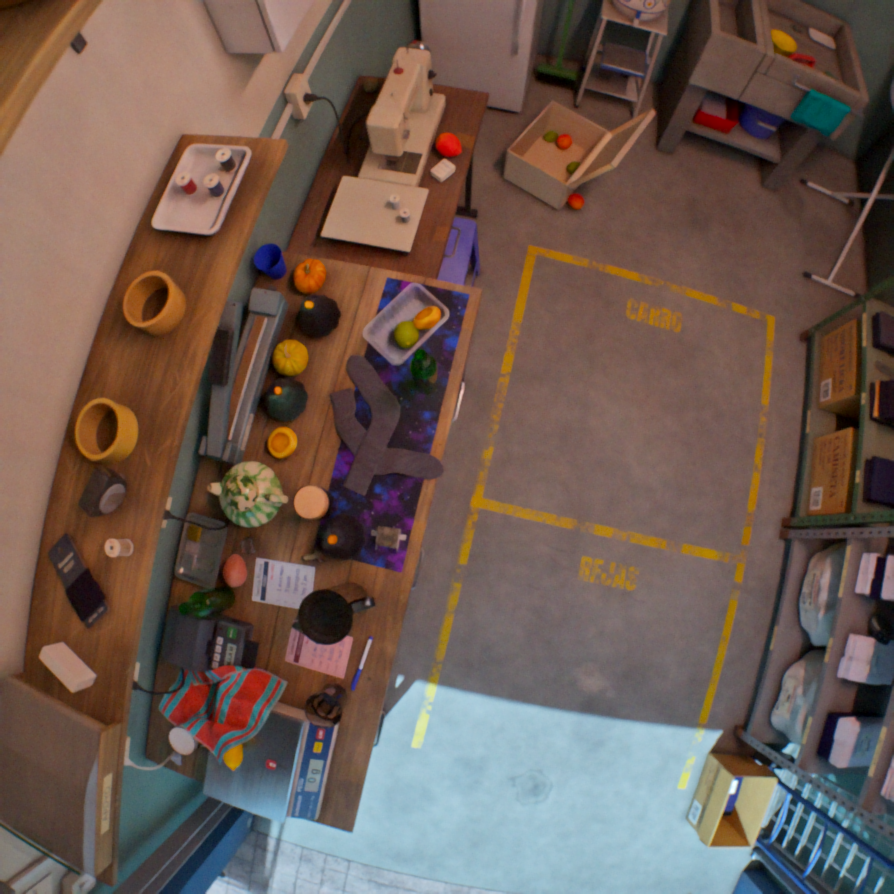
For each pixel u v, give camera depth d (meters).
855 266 2.352
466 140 1.601
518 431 2.233
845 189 2.425
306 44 1.227
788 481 2.193
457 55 2.119
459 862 1.962
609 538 2.167
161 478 0.787
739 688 2.063
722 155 2.440
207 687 1.246
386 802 2.009
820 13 1.635
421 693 2.082
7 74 0.270
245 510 1.177
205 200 0.855
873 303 1.774
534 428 2.235
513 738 2.050
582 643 2.106
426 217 1.558
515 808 2.001
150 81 0.739
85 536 0.774
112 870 0.683
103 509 0.738
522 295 2.319
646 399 2.250
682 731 2.040
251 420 1.324
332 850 1.971
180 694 1.229
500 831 1.985
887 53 1.675
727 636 2.098
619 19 1.864
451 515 2.186
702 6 1.719
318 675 1.257
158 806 1.320
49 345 0.719
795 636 1.967
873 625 1.539
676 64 2.185
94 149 0.679
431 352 1.371
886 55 1.688
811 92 1.613
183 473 1.272
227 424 1.238
